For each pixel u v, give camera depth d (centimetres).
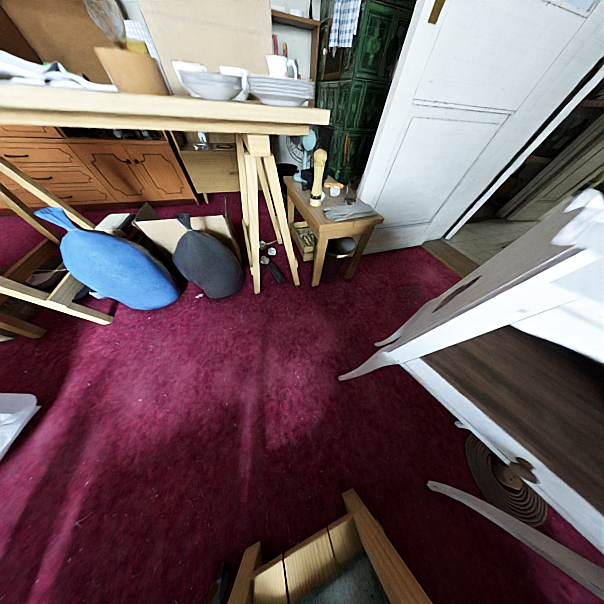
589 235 19.1
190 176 144.8
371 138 134.2
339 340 81.5
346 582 33.2
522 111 76.2
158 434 55.5
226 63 48.7
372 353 78.3
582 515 19.7
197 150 135.6
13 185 118.4
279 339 79.9
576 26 57.9
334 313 91.7
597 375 26.9
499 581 41.9
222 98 35.4
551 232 17.9
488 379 25.4
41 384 62.4
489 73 61.0
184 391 63.8
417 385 70.4
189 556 41.4
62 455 51.1
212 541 43.0
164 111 32.0
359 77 104.6
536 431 21.5
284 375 69.7
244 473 51.0
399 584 24.4
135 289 70.4
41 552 40.5
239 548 42.6
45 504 45.1
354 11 86.7
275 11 110.1
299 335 81.9
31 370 65.2
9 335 71.0
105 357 69.9
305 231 136.3
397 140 69.9
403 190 91.6
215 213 157.7
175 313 85.5
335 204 79.4
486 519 48.2
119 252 62.0
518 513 49.0
